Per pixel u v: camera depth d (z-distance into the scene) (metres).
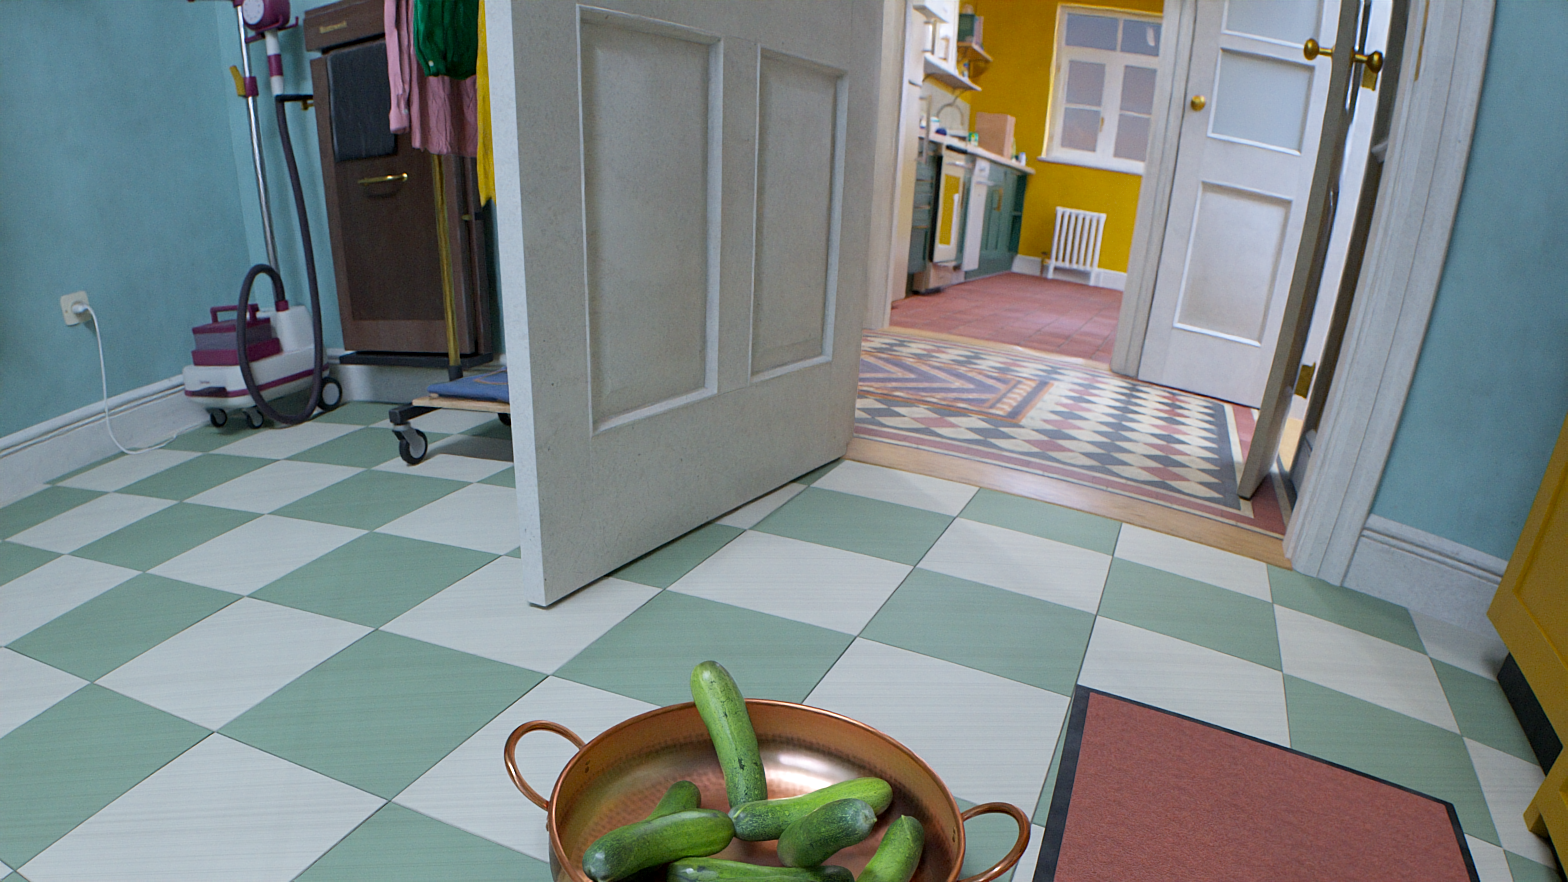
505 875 0.863
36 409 2.002
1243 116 2.166
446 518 1.612
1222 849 0.864
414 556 1.473
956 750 1.011
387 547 1.512
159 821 0.940
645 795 0.933
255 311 2.111
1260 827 0.891
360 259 2.028
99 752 1.051
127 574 1.505
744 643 1.206
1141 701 1.101
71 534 1.720
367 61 1.661
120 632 1.315
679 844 0.795
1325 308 2.415
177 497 1.845
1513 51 0.774
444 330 2.049
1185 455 2.101
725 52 1.051
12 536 1.760
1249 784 0.951
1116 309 4.990
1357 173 2.085
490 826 0.919
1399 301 1.122
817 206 1.409
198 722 1.093
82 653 1.268
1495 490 1.205
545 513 1.199
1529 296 0.991
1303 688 1.143
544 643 1.215
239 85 1.821
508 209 0.937
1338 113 1.231
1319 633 1.289
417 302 2.033
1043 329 3.805
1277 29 1.924
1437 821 0.896
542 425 1.121
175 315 2.234
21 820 0.950
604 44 0.904
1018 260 6.647
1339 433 1.319
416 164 1.793
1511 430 1.132
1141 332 2.867
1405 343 1.156
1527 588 1.035
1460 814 0.917
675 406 1.326
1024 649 1.202
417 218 1.884
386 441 2.070
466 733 1.050
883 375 2.614
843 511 1.614
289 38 1.833
